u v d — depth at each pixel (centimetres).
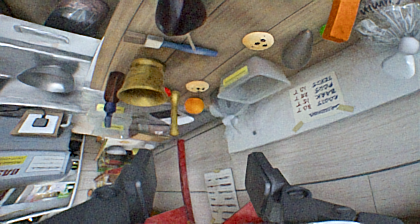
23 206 59.8
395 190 38.2
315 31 47.6
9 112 63.3
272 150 66.5
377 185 41.5
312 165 55.1
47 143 69.9
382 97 45.0
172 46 43.9
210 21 40.6
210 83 64.5
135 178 7.8
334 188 48.5
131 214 7.0
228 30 44.1
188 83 61.9
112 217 5.5
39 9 85.5
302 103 60.5
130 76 45.1
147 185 9.0
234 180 75.4
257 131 70.4
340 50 55.9
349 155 48.8
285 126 62.7
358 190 44.1
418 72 40.1
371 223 7.2
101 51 42.3
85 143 266.8
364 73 49.5
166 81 59.9
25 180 62.3
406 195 36.1
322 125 54.9
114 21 35.1
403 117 42.3
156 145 139.2
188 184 99.2
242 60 55.4
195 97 72.0
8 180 59.9
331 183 49.6
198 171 94.7
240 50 51.3
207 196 85.2
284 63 50.0
